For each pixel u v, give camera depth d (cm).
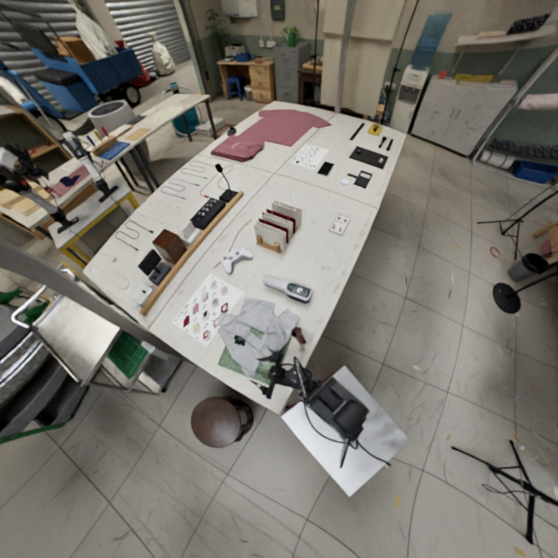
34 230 225.3
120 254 122.1
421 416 141.8
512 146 249.0
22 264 43.3
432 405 144.6
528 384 144.6
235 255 113.6
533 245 210.7
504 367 151.9
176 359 156.1
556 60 215.8
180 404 152.1
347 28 136.0
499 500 115.5
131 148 187.7
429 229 221.2
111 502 119.6
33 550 114.2
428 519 111.9
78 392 141.0
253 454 136.1
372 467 69.2
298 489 123.8
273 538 110.3
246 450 137.4
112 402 149.9
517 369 150.3
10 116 196.6
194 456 134.4
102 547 111.7
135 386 157.0
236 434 106.0
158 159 298.7
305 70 288.0
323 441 75.3
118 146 188.3
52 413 138.4
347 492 65.5
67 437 137.0
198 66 332.8
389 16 139.6
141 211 138.1
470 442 129.1
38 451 133.9
